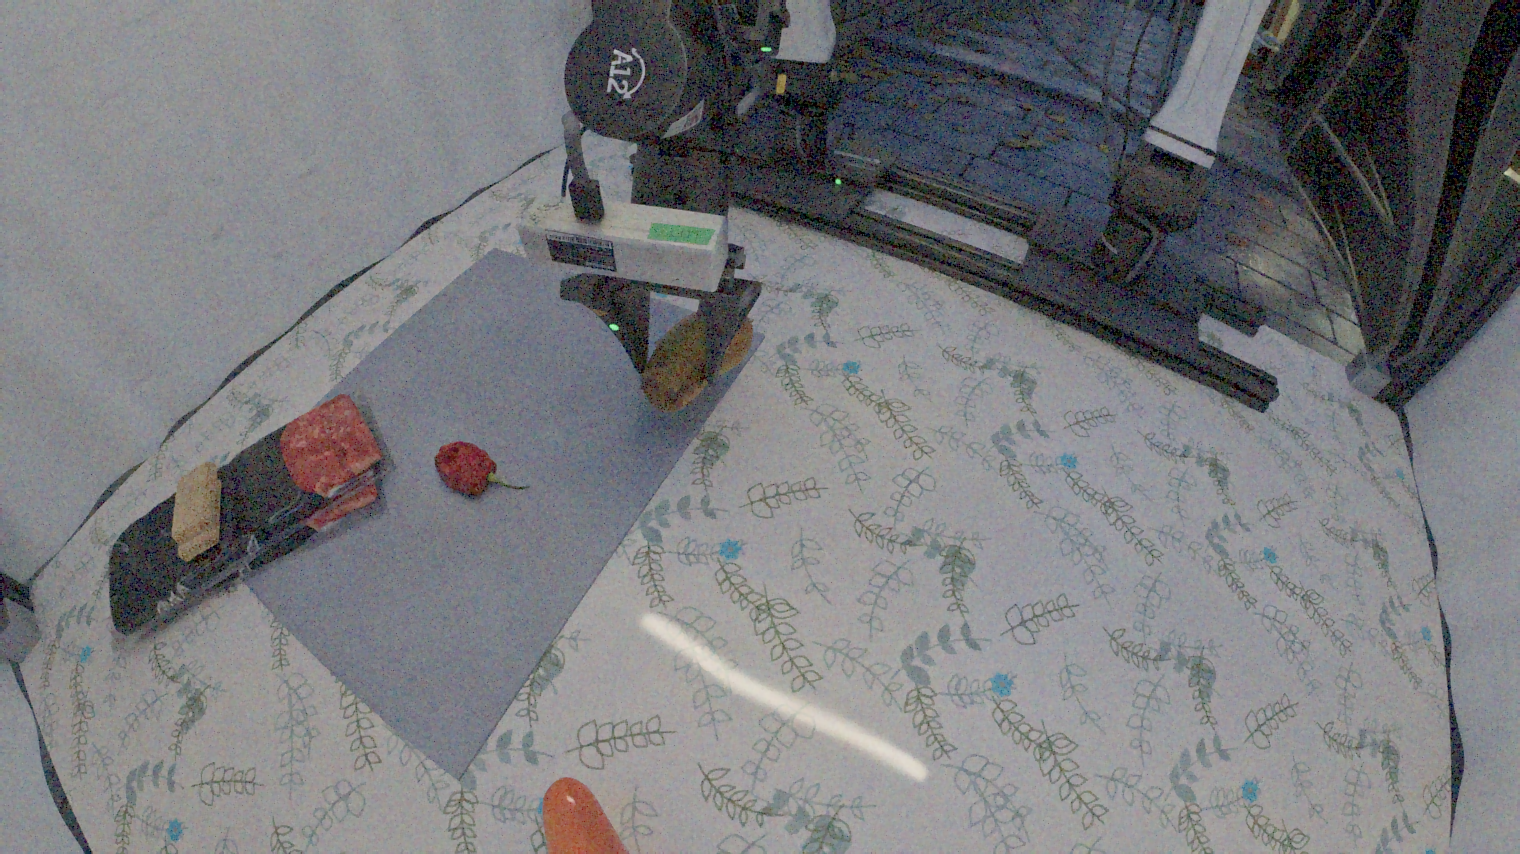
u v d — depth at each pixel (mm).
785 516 405
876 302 551
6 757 204
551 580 368
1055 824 272
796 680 333
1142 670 327
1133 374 499
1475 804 208
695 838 275
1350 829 237
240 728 286
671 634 351
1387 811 237
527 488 412
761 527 400
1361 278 124
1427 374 427
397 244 615
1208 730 297
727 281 291
